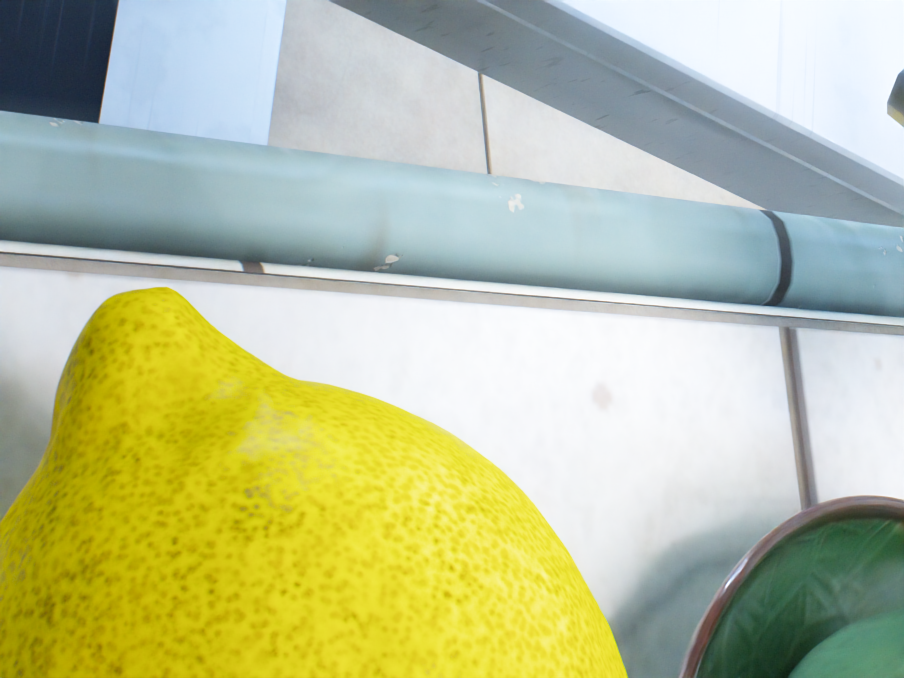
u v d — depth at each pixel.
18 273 0.320
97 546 0.265
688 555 0.402
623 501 0.393
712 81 0.747
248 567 0.261
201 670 0.256
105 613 0.260
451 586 0.269
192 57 1.207
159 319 0.283
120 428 0.276
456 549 0.272
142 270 0.336
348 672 0.259
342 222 0.362
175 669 0.256
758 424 0.422
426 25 0.721
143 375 0.279
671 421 0.406
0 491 0.311
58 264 0.326
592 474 0.390
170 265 0.341
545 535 0.291
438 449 0.285
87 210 0.330
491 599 0.271
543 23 0.713
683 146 0.791
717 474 0.412
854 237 0.454
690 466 0.407
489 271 0.386
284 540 0.263
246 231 0.349
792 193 0.822
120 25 1.179
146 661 0.257
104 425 0.277
